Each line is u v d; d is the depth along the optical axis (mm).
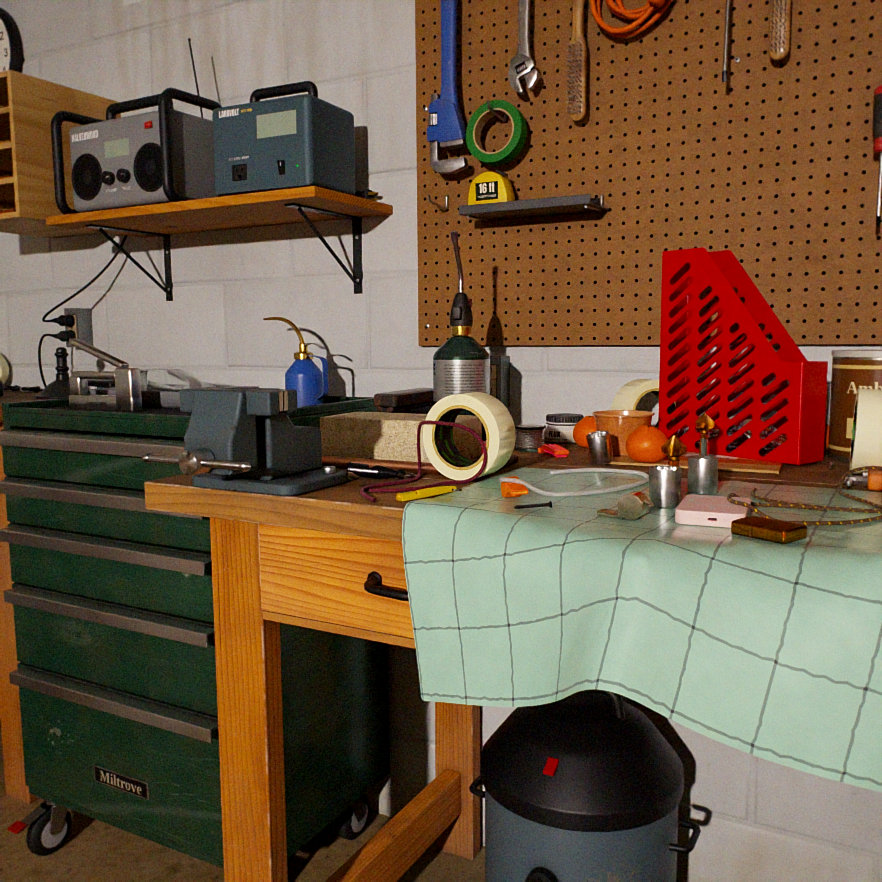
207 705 1492
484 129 1619
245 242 1956
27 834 1767
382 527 945
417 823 1606
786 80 1360
